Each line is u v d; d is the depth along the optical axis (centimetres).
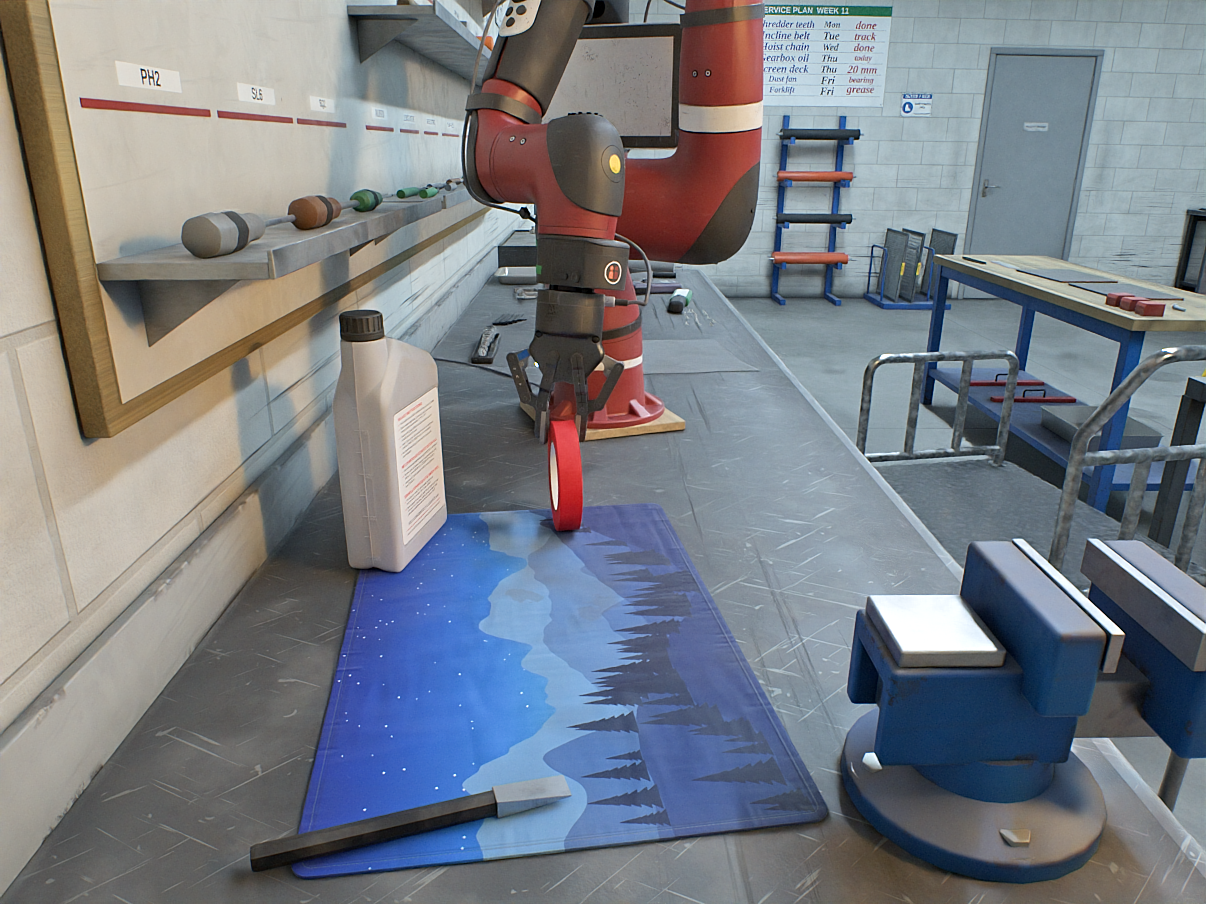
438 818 53.8
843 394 487.2
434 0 116.0
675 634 76.7
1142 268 795.8
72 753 56.4
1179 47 729.3
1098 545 58.0
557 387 134.5
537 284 274.9
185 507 75.8
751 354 182.4
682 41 103.9
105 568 63.1
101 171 58.2
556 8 97.2
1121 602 55.0
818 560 91.2
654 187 110.8
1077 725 54.3
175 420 73.9
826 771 60.2
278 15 90.9
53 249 55.3
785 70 734.7
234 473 86.3
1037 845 51.1
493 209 308.7
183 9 69.6
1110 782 58.9
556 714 65.8
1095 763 60.8
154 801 57.0
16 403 53.2
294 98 96.1
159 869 51.5
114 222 59.9
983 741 52.5
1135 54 731.3
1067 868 51.1
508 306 236.6
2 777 49.5
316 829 54.4
